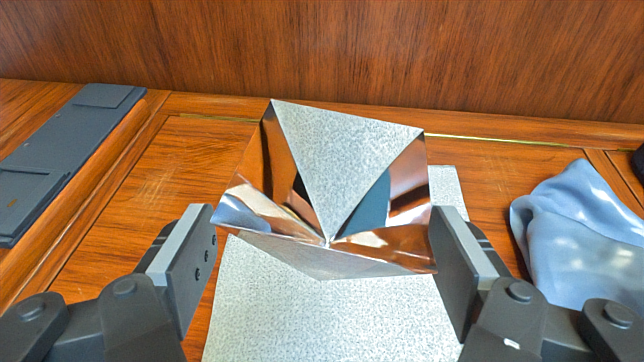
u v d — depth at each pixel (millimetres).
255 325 340
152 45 602
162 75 637
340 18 534
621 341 72
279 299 359
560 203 434
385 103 614
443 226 113
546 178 486
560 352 78
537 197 415
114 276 383
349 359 319
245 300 357
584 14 488
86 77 661
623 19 486
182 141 544
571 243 344
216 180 485
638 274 311
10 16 603
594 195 408
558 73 543
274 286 369
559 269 339
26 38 625
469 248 100
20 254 374
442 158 515
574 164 433
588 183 414
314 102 619
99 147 490
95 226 430
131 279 85
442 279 113
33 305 78
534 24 504
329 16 534
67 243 413
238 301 357
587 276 328
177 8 557
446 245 110
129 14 573
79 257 399
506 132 558
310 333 335
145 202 457
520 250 404
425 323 342
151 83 650
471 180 483
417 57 556
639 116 569
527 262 381
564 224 355
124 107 592
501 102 585
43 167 489
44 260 399
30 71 669
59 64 650
